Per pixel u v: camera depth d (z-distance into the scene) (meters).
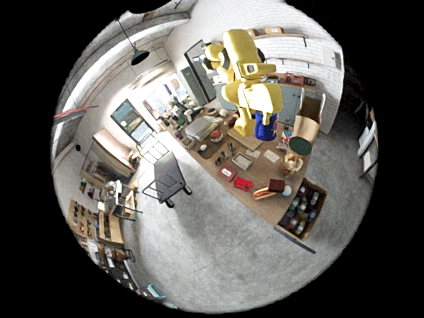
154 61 2.385
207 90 3.512
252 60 0.165
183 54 2.177
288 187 0.353
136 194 2.103
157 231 1.242
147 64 2.282
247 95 0.272
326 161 0.868
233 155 0.644
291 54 0.677
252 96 0.247
